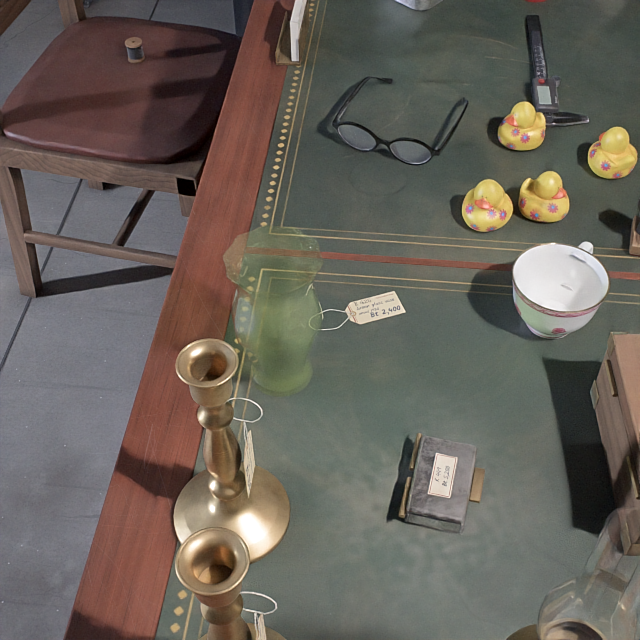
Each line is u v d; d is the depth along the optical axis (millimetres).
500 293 924
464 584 722
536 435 812
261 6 1290
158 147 1592
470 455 771
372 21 1260
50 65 1750
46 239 1826
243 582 726
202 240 981
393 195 1024
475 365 865
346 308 914
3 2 1636
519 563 733
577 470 788
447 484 753
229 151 1079
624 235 977
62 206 2178
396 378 856
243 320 906
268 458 801
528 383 850
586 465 791
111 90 1690
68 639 698
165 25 1844
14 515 1639
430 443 780
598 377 817
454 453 773
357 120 1115
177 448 809
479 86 1157
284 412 833
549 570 729
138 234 2111
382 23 1257
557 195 966
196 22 2700
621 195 1019
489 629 698
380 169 1054
